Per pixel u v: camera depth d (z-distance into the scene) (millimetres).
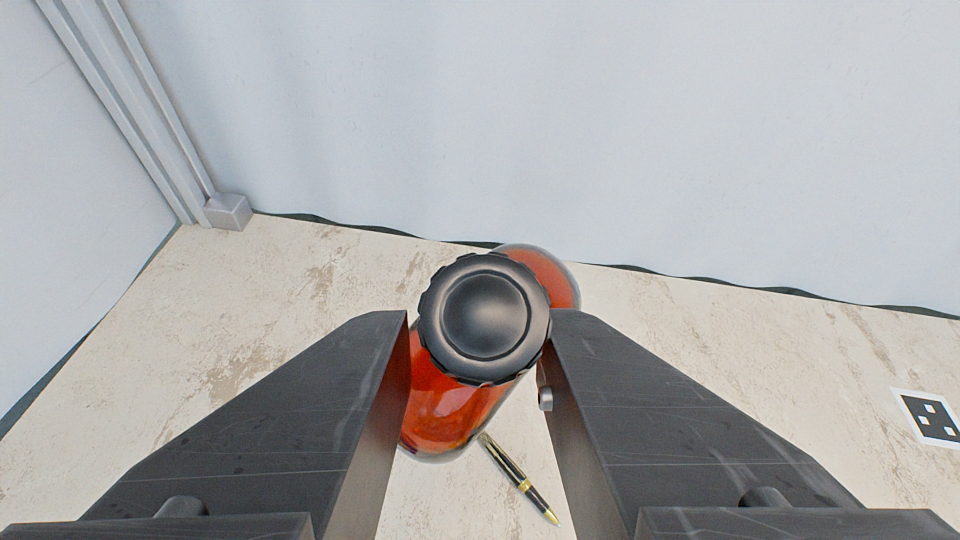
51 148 365
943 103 356
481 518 355
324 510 53
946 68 337
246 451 64
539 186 482
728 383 467
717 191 453
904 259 498
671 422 69
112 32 367
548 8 341
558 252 554
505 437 402
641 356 90
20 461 346
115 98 396
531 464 388
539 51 368
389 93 410
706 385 463
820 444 432
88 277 413
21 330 364
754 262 534
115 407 381
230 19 373
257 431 68
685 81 364
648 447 64
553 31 354
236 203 517
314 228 552
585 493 69
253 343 437
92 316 426
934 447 444
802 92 361
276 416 72
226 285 479
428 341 89
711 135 409
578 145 429
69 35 349
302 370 86
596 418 70
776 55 346
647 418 70
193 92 436
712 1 315
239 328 446
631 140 412
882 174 416
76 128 386
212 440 66
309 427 69
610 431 67
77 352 410
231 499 55
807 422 447
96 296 425
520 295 92
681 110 385
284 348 437
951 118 367
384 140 456
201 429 69
